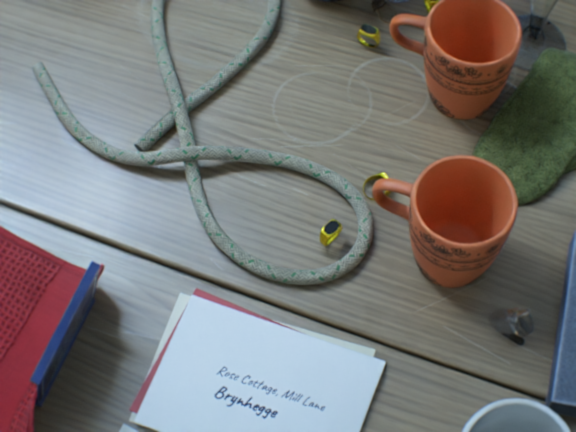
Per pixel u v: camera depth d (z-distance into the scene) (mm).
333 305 839
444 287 844
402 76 943
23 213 885
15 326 819
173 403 795
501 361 813
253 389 800
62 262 850
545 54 918
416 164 899
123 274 855
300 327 830
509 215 784
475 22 895
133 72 951
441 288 844
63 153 911
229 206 883
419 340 823
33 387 793
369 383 800
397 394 802
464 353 817
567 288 814
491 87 863
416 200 799
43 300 829
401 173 895
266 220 876
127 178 898
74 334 822
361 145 909
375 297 841
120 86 944
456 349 818
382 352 819
